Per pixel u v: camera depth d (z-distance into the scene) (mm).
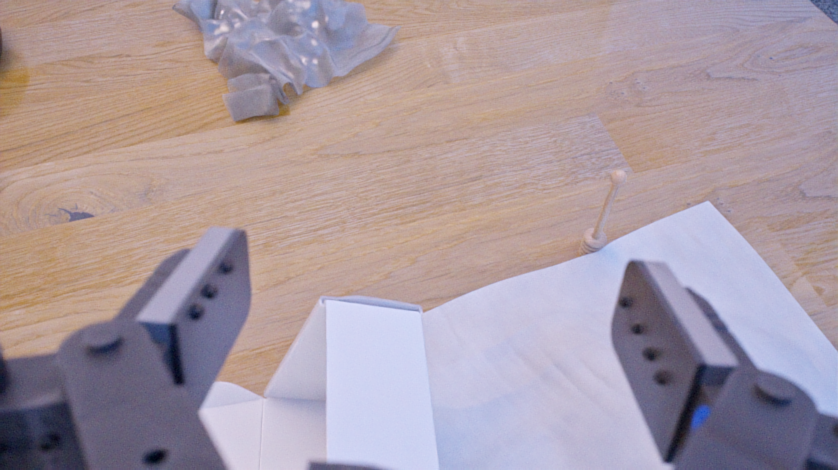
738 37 727
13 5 818
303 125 654
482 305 512
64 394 81
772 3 768
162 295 98
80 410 72
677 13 760
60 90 704
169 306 95
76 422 65
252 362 488
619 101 663
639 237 550
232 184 606
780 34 729
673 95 667
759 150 613
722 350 95
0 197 605
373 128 648
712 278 522
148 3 809
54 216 587
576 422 428
